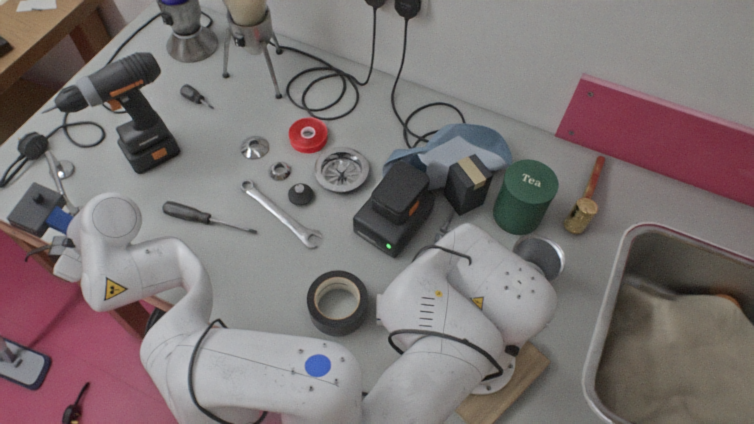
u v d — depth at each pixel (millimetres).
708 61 987
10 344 1894
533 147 1252
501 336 696
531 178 1059
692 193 1194
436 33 1203
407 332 674
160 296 1062
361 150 1242
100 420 1796
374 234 1073
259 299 1061
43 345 1917
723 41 949
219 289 1070
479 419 939
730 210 1174
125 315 1737
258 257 1105
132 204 779
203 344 579
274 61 1377
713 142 1096
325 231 1137
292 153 1236
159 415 1805
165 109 1295
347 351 582
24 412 1807
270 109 1299
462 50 1208
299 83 1341
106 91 1019
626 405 1078
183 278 800
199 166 1215
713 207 1177
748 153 1081
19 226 840
